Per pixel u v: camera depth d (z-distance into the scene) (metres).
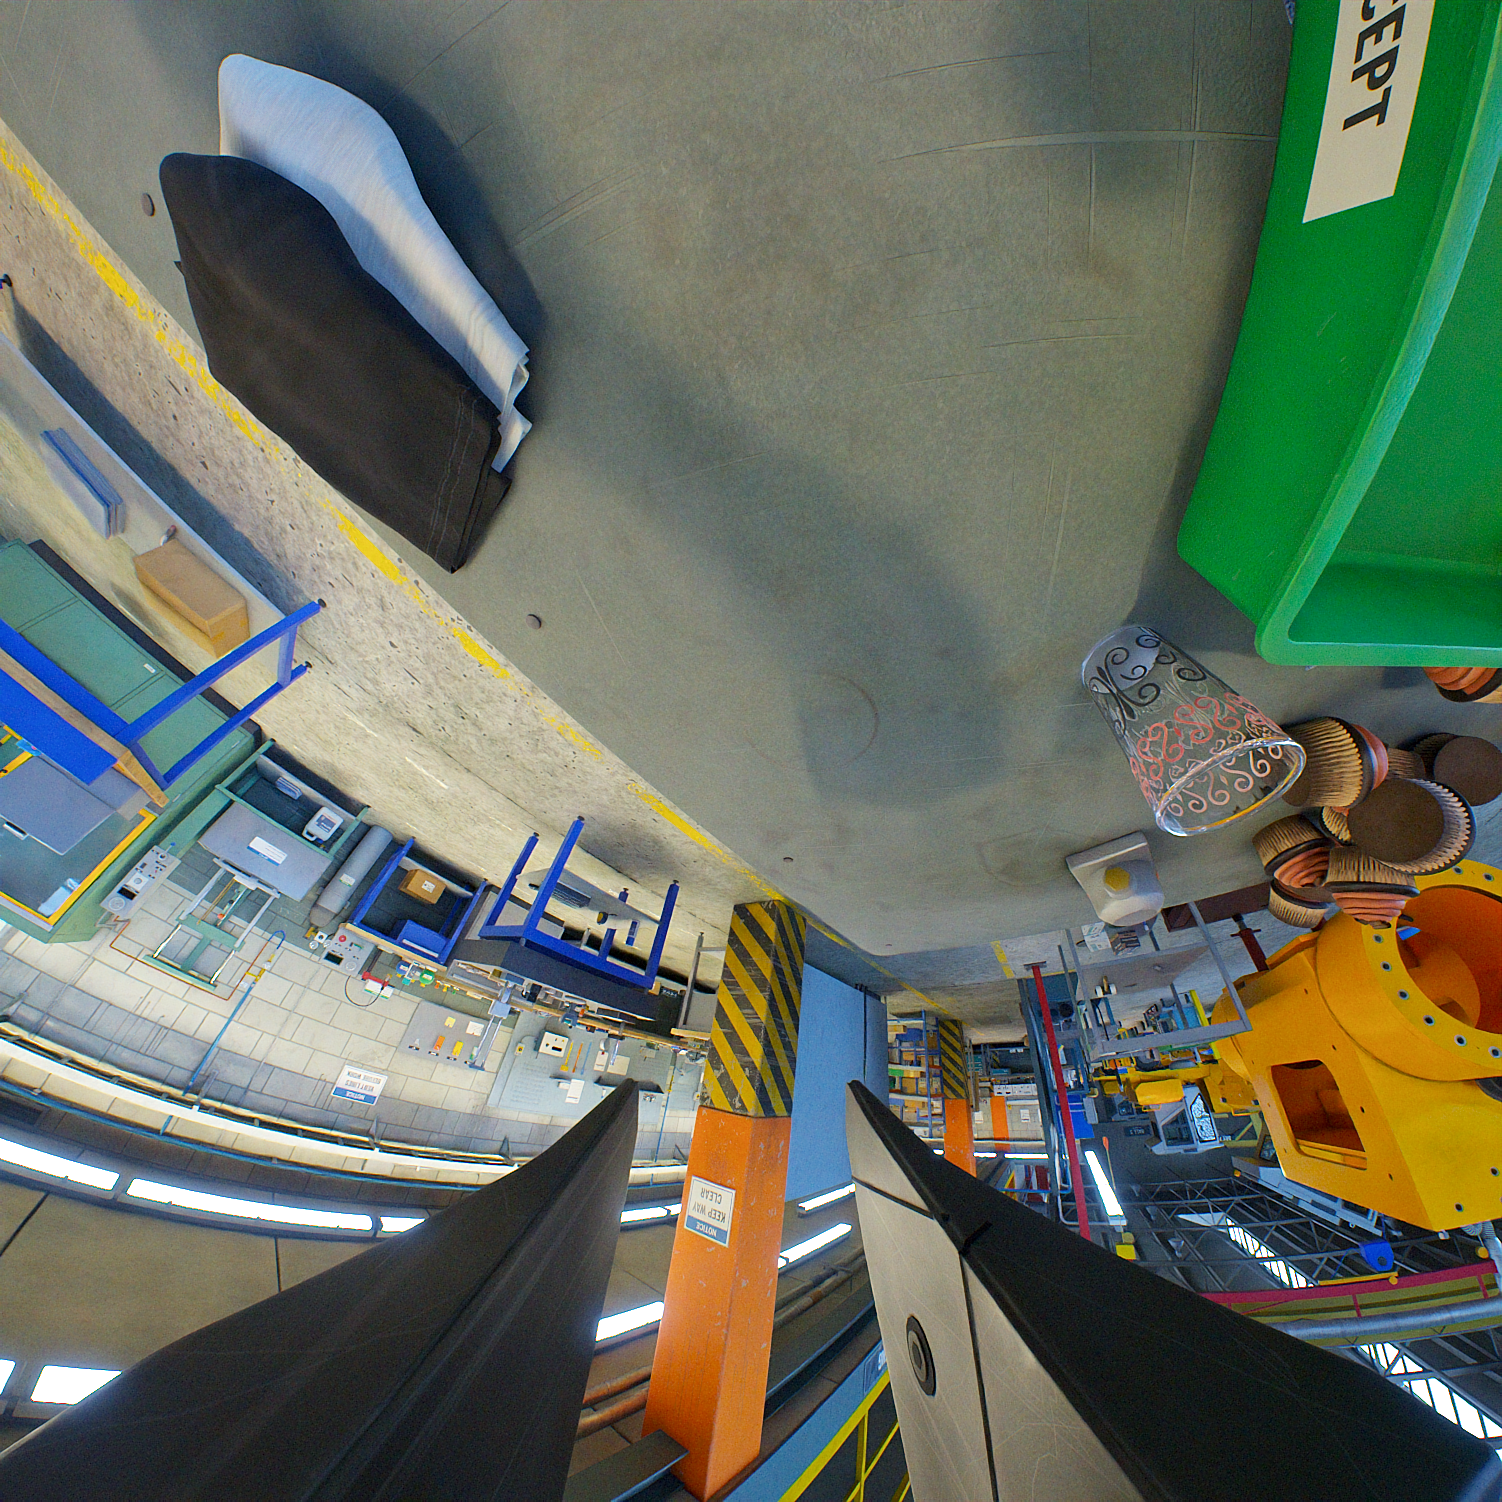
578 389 0.128
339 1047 2.110
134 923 1.329
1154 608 0.159
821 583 0.180
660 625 0.207
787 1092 1.896
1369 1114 0.592
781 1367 1.184
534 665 0.236
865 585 0.178
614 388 0.127
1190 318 0.081
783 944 2.373
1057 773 0.250
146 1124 1.002
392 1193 1.912
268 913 2.043
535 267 0.096
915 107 0.060
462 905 3.370
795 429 0.134
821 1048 3.054
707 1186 1.477
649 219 0.087
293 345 0.090
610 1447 0.691
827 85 0.058
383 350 0.098
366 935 2.254
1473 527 0.078
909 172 0.072
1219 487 0.102
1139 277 0.078
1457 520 0.080
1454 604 0.080
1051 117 0.054
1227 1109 6.630
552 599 0.200
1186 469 0.115
